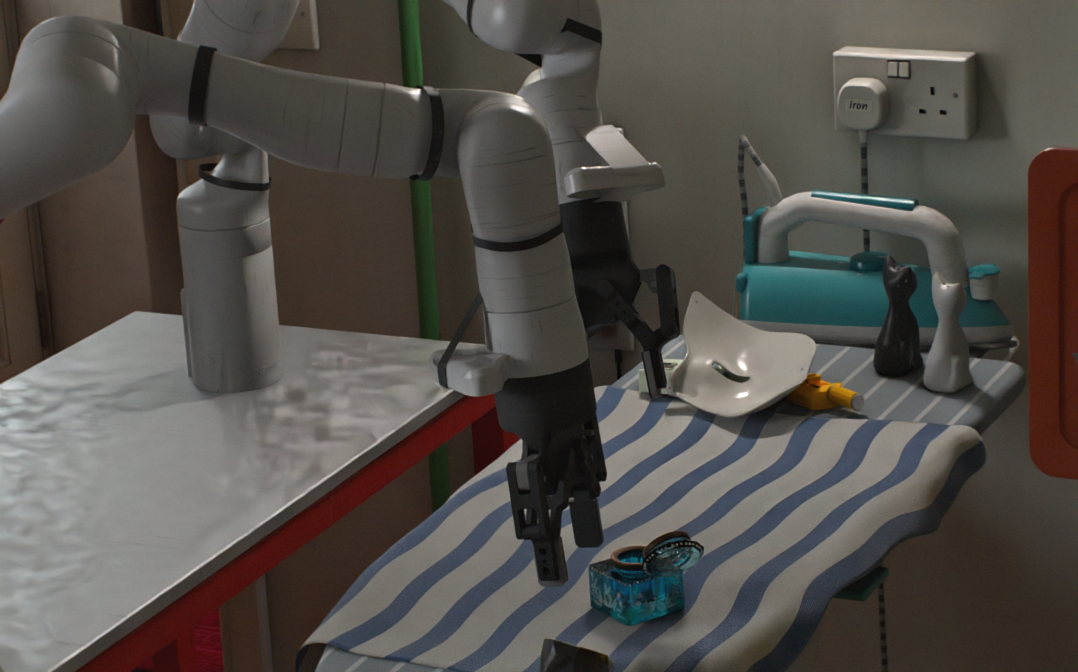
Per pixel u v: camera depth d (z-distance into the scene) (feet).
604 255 8.350
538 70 10.966
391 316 11.950
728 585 8.519
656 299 11.440
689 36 11.059
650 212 11.340
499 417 7.725
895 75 10.634
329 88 7.473
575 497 7.953
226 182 10.257
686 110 11.153
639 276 8.375
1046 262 7.527
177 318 11.271
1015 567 11.160
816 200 10.523
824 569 8.577
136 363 10.800
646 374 8.336
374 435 9.971
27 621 8.674
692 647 8.128
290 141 7.468
